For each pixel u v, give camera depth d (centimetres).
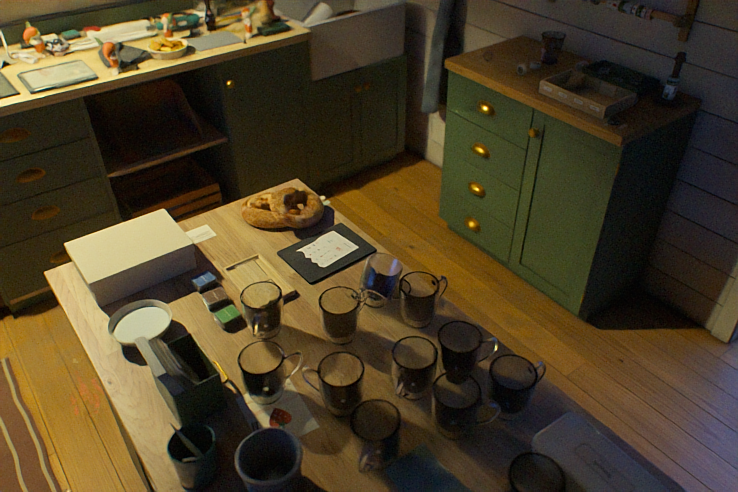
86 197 254.6
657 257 260.8
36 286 260.8
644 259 262.7
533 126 231.6
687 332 253.8
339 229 160.9
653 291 269.0
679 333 253.5
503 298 270.3
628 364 240.7
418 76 342.3
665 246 255.7
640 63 234.6
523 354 244.9
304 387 121.2
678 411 223.5
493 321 259.4
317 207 163.6
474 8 290.9
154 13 289.8
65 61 247.8
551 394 119.5
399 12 306.0
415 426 113.9
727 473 204.4
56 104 230.3
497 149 251.6
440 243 301.5
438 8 310.1
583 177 222.5
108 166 262.7
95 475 205.4
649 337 251.7
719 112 218.0
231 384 122.0
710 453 210.1
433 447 110.5
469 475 106.1
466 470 106.9
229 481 105.7
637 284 272.2
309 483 105.2
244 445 101.9
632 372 237.6
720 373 237.0
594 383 233.4
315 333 132.6
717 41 209.9
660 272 262.4
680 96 222.8
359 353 128.0
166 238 146.9
